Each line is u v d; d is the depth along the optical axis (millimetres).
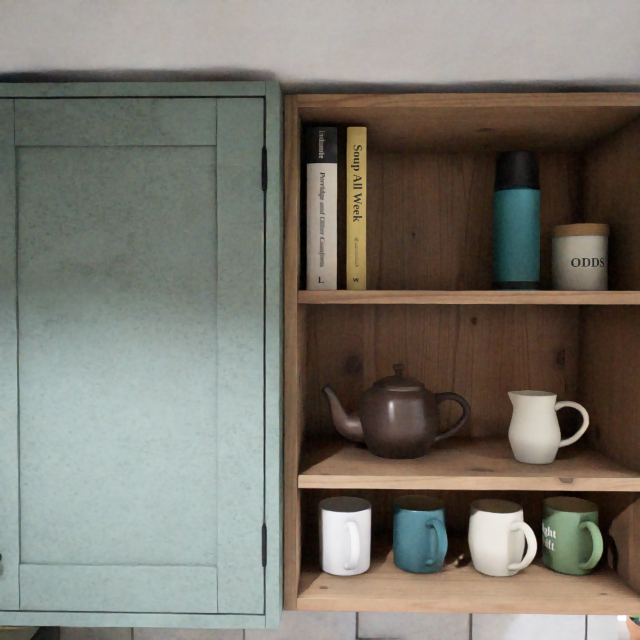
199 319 816
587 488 858
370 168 1111
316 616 1133
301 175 943
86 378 821
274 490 813
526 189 950
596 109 855
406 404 934
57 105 807
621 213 941
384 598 867
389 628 1130
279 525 817
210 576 819
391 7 642
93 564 826
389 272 1115
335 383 1123
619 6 639
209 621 820
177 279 815
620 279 943
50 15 662
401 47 743
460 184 1108
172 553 825
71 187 815
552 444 917
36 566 824
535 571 955
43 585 824
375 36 712
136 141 806
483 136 996
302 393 987
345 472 880
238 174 804
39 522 828
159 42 731
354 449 1017
